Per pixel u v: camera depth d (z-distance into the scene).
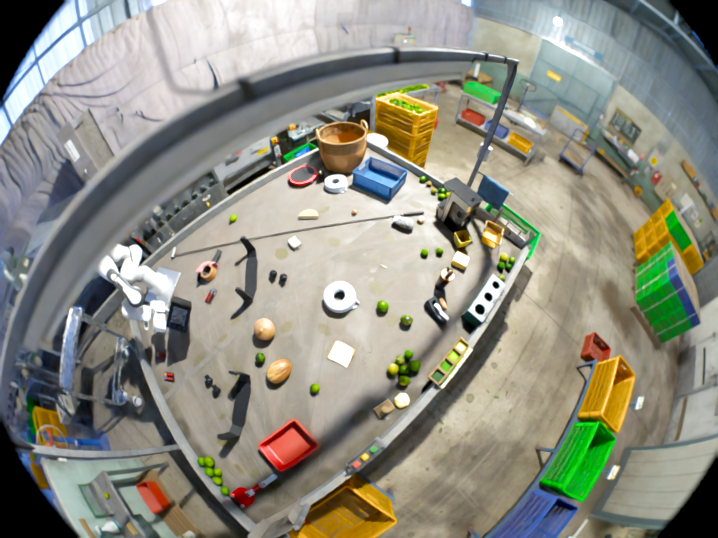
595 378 1.205
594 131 3.954
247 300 1.223
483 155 1.265
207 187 2.090
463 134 3.598
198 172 0.245
